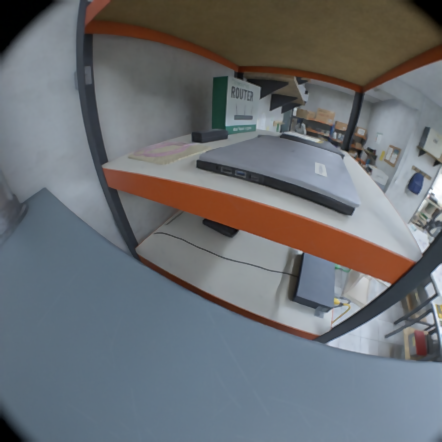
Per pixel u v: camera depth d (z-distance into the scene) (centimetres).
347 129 54.1
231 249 48.0
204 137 36.2
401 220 18.0
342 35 13.4
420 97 96.2
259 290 38.6
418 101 103.2
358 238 13.8
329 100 364.2
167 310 6.7
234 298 36.7
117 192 33.9
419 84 75.5
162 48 24.7
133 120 31.7
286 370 5.0
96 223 33.3
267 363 5.3
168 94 36.8
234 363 5.2
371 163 318.3
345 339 128.0
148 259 42.9
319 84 332.0
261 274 42.1
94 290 6.7
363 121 351.8
